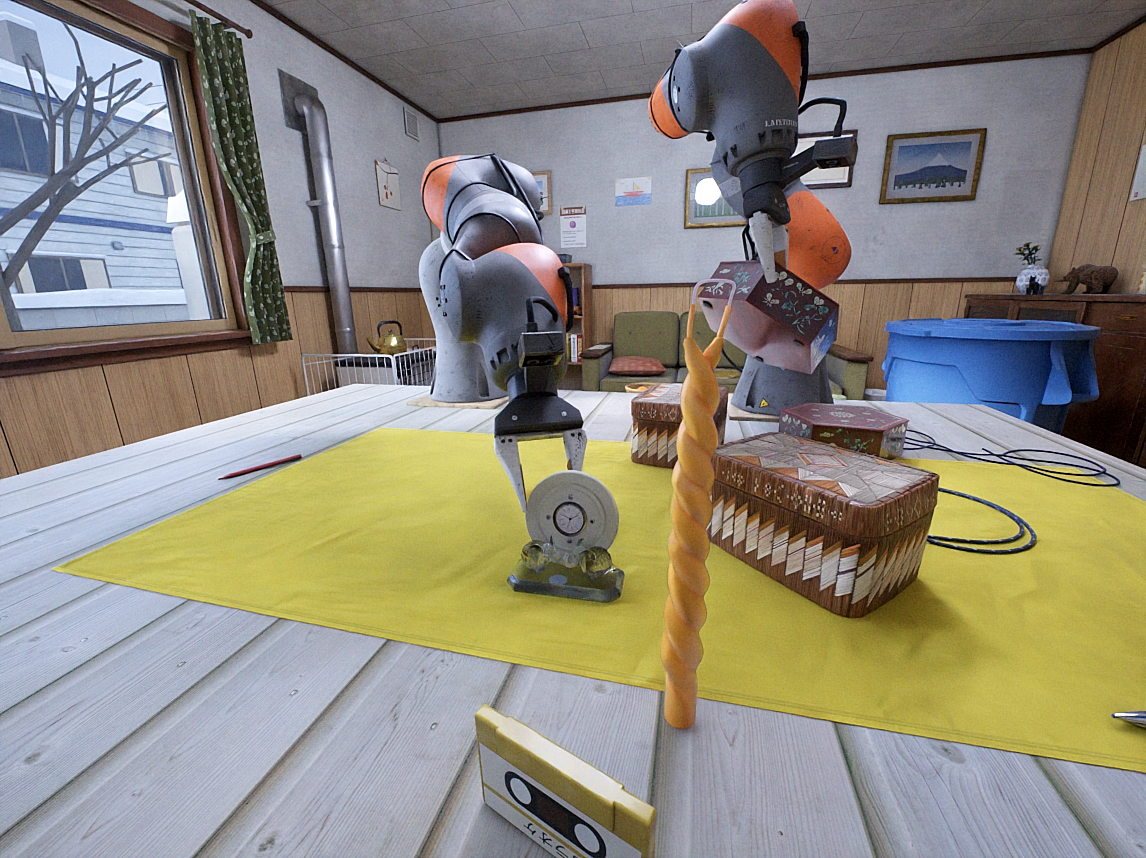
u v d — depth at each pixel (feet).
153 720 1.065
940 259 10.735
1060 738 0.972
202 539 1.891
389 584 1.575
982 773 0.910
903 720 1.030
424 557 1.737
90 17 5.418
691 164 11.490
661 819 0.849
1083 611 1.358
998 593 1.454
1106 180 8.781
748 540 1.622
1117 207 8.527
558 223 12.639
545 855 0.796
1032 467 2.436
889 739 0.990
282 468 2.699
